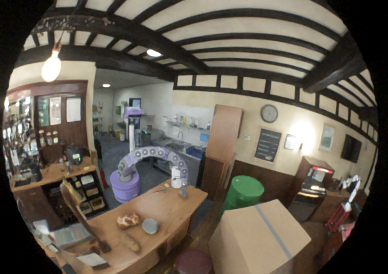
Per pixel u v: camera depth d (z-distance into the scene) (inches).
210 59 81.39
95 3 12.44
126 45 59.44
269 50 44.65
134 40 42.75
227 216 40.71
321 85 34.69
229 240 32.48
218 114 83.96
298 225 25.76
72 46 32.28
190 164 101.54
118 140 202.11
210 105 108.29
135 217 27.70
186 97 121.25
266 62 60.05
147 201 38.37
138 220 27.07
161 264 33.79
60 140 43.40
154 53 70.17
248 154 94.66
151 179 113.48
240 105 93.32
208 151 88.49
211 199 94.40
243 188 62.76
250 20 28.12
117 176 41.74
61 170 35.73
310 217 44.94
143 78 112.90
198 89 111.74
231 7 23.84
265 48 45.54
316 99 53.70
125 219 25.32
